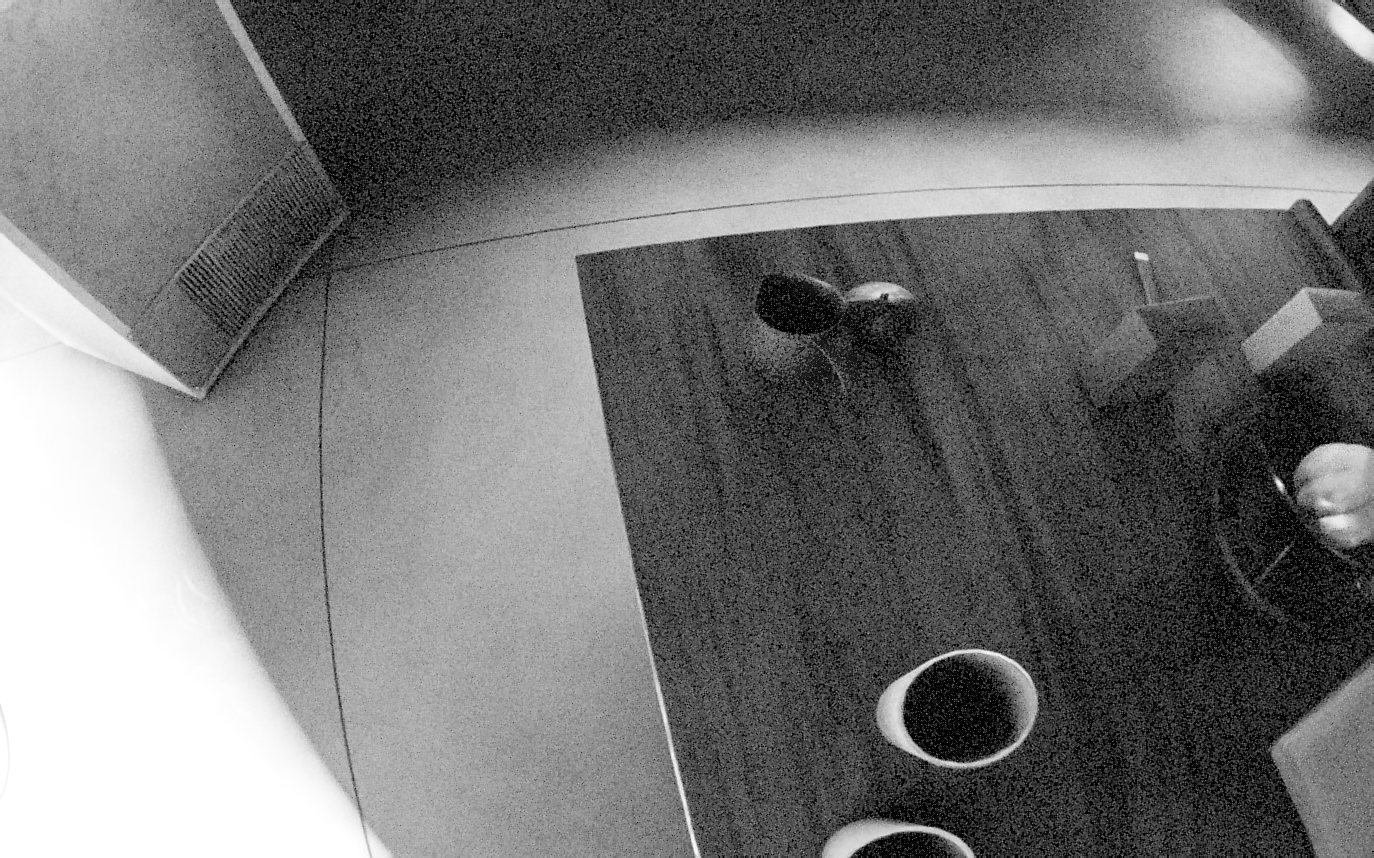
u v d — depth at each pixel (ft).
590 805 3.013
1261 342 1.744
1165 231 2.017
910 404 1.785
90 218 2.613
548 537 3.536
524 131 4.697
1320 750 1.288
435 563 3.494
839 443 1.749
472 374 3.909
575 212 4.354
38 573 3.478
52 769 2.980
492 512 3.593
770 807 1.416
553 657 3.301
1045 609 1.569
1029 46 5.138
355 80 5.118
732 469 1.730
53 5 1.776
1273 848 1.262
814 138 4.588
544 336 3.991
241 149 3.281
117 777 2.993
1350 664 1.444
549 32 5.247
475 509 3.602
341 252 4.311
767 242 1.996
